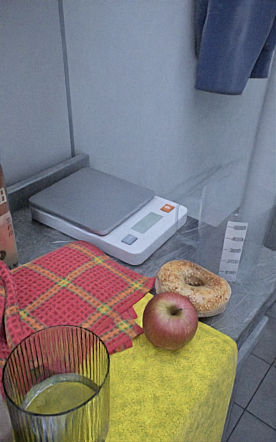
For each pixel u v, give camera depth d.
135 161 0.961
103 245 0.606
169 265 0.543
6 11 0.585
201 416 0.447
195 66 1.017
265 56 1.013
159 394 0.428
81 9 0.683
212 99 1.149
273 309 1.637
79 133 0.779
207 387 0.444
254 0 0.904
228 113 1.264
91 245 0.602
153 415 0.410
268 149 1.523
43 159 0.732
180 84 0.993
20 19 0.605
